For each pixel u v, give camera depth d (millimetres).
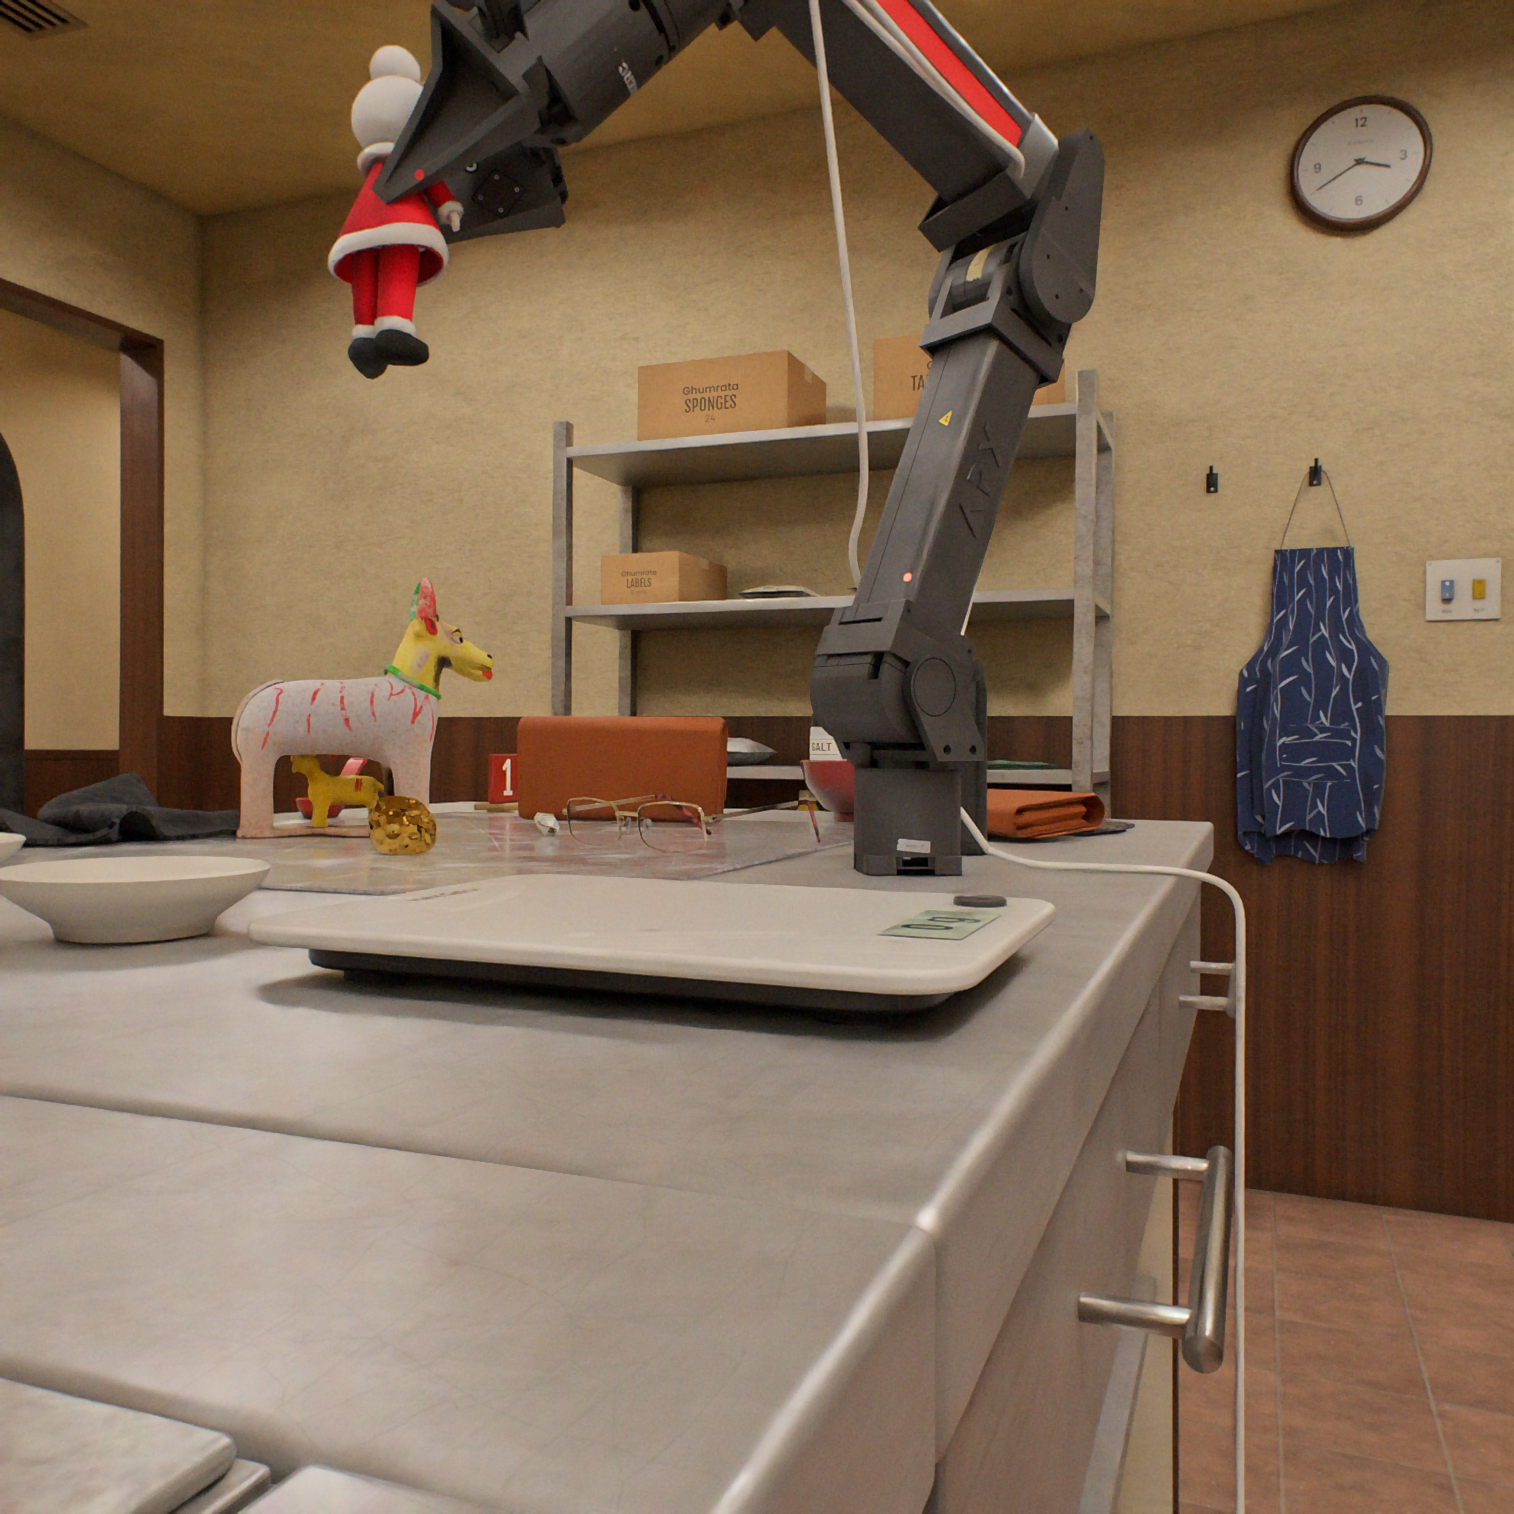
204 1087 265
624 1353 150
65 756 4896
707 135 3202
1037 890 650
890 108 733
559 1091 263
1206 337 2777
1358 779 2620
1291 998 2715
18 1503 116
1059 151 777
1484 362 2588
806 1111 250
